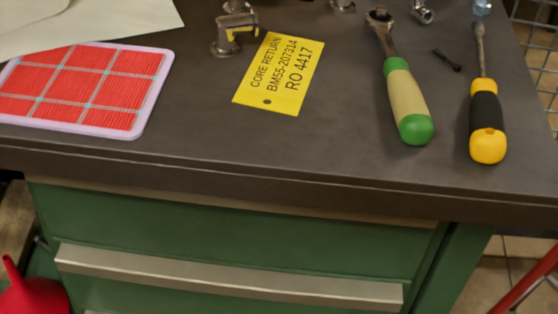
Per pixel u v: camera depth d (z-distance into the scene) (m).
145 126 0.504
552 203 0.483
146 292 0.715
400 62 0.560
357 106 0.543
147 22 0.617
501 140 0.479
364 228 0.590
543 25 1.024
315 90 0.555
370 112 0.538
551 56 2.205
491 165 0.500
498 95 0.573
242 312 0.726
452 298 0.684
